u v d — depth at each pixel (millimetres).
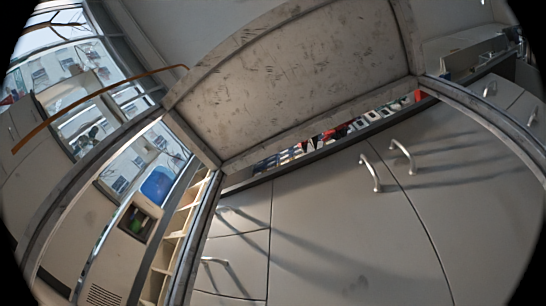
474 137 177
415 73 278
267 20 243
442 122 266
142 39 1614
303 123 417
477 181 136
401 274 150
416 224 188
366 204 280
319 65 328
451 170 192
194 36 1825
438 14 1095
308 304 193
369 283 170
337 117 370
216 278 324
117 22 1140
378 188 279
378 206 261
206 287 311
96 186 615
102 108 914
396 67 302
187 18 1629
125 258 590
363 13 235
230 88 371
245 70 343
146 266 865
